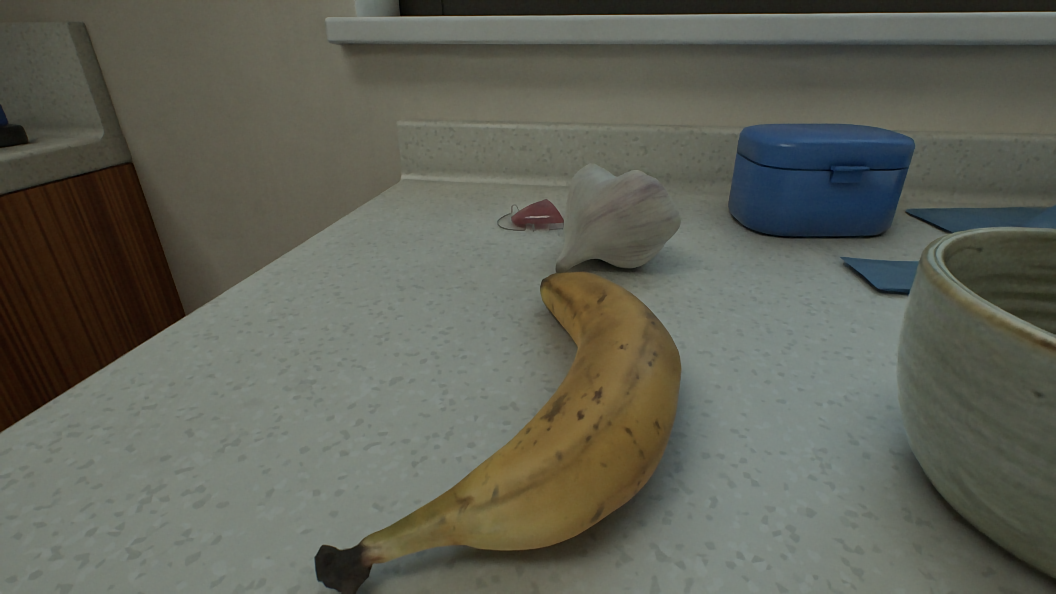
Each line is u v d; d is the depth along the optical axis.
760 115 0.423
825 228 0.330
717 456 0.163
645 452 0.133
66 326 0.483
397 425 0.176
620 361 0.150
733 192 0.366
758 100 0.418
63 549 0.134
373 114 0.474
